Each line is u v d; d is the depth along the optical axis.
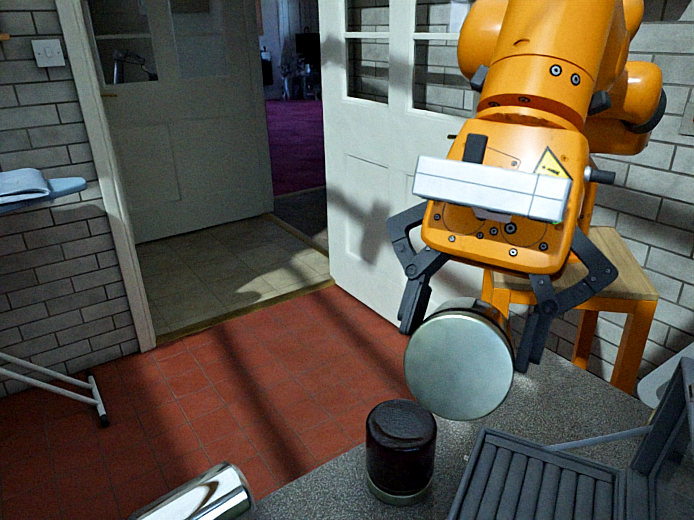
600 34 0.337
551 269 0.322
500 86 0.341
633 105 0.826
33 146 1.816
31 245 1.923
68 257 2.014
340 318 2.550
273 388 2.074
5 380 2.040
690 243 1.391
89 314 2.140
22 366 1.880
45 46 1.714
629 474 0.510
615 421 0.630
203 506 0.462
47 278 1.996
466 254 0.346
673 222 1.414
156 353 2.313
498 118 0.347
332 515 0.519
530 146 0.334
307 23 9.651
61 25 1.725
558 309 0.320
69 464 1.737
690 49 1.272
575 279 0.975
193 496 0.466
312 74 10.081
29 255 1.931
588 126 0.934
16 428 1.899
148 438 1.838
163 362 2.250
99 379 2.151
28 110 1.770
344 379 2.116
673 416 0.470
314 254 3.256
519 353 0.324
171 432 1.863
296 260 3.180
